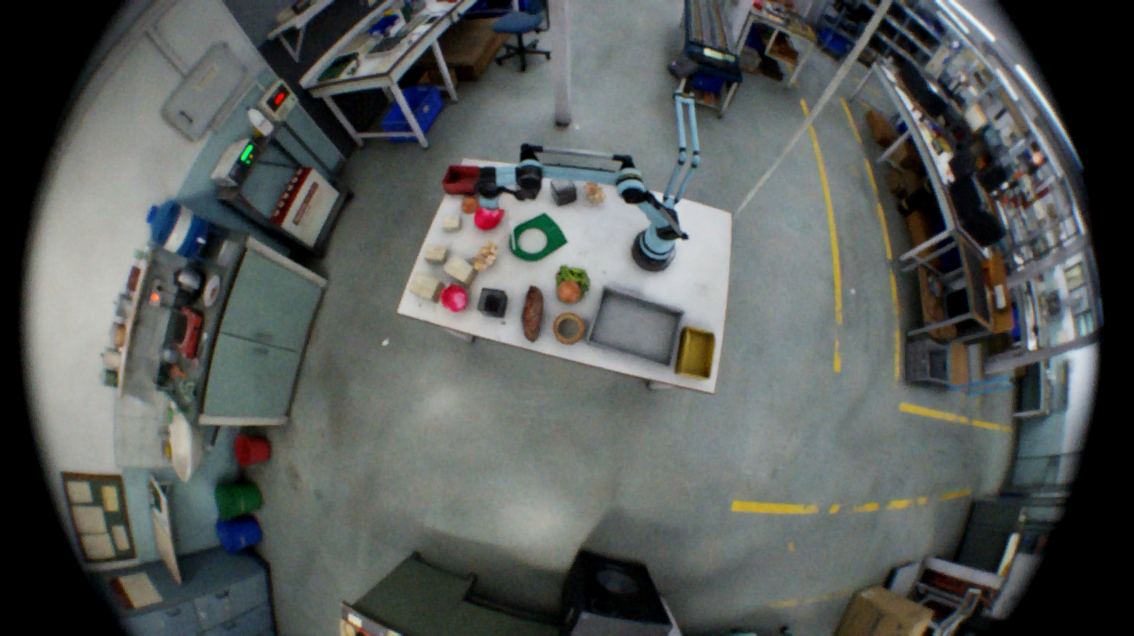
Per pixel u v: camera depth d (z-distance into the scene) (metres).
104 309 0.466
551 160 2.160
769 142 2.197
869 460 1.520
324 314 1.935
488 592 1.464
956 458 1.353
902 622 0.580
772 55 2.109
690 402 1.721
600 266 1.128
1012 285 0.874
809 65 2.621
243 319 1.275
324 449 1.700
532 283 1.121
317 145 1.907
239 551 1.301
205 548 1.012
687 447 1.658
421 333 1.876
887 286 1.840
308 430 1.732
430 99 2.176
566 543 1.546
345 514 1.588
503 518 1.593
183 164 0.842
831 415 1.637
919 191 1.675
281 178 1.684
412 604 1.038
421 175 2.183
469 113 2.338
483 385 1.788
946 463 1.369
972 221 0.993
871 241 1.945
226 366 1.174
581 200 1.199
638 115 2.266
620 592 1.188
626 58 2.497
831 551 1.372
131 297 0.650
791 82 2.294
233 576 1.012
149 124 0.478
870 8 1.777
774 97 2.373
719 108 2.160
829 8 2.513
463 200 1.186
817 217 2.003
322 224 2.023
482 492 1.634
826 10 2.591
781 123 2.268
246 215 1.449
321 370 1.835
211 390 1.063
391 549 1.534
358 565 1.491
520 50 2.403
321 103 1.752
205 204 1.110
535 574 1.497
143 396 0.762
